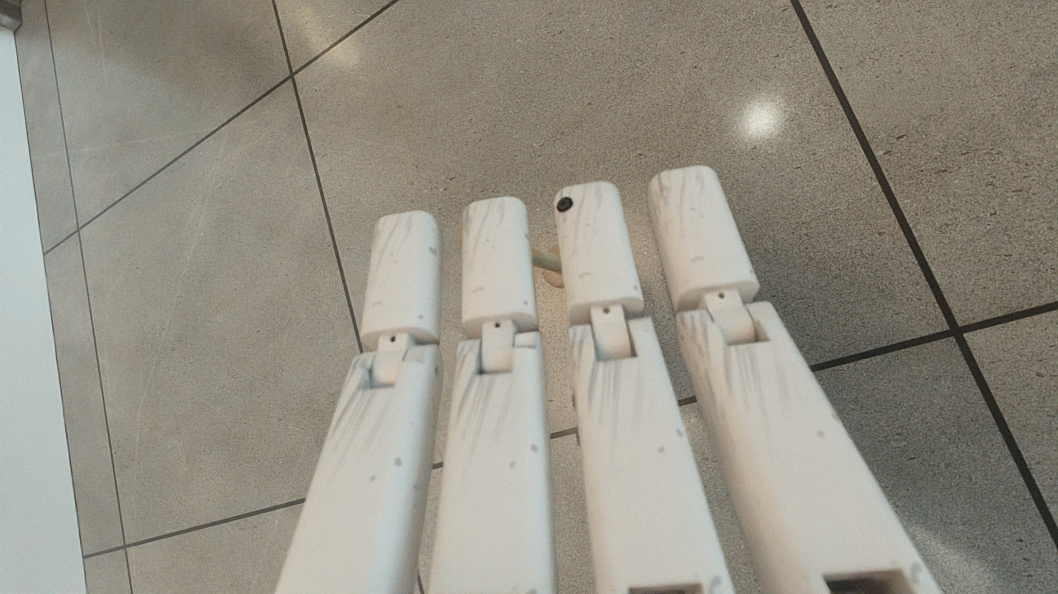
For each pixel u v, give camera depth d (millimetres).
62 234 403
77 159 400
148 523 339
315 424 281
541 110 233
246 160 316
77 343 386
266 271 303
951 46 170
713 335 69
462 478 59
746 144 195
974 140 166
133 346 356
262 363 301
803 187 186
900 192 174
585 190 90
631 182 213
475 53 249
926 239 170
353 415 70
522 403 66
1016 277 160
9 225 400
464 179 248
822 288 182
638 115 214
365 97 278
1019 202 161
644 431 60
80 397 381
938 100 171
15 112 433
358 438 67
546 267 174
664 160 208
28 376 377
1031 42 162
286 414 290
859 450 175
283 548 286
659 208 87
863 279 177
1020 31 163
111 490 358
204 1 342
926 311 169
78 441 379
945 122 170
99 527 362
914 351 170
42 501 359
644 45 214
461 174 249
